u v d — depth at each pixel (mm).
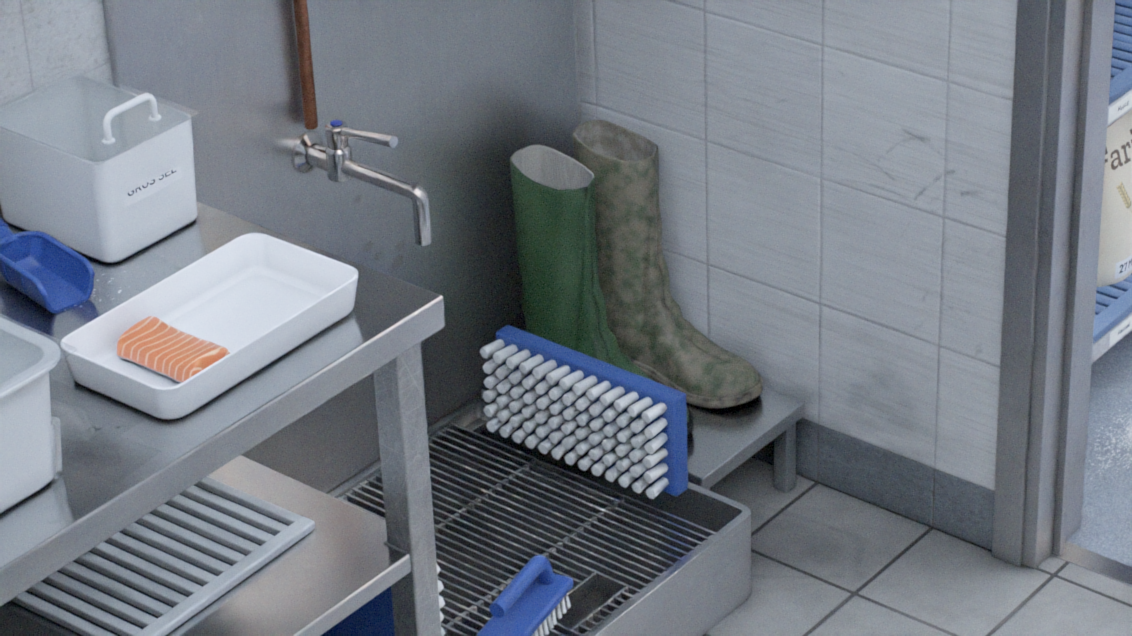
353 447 3949
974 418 3915
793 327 4067
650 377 4134
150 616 3087
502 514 3878
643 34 4019
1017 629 3834
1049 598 3893
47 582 3166
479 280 4068
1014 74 3613
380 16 3724
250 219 3639
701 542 3806
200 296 3062
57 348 2713
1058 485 3924
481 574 3763
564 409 3954
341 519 3257
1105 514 4064
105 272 3132
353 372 2974
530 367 3919
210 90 3509
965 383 3899
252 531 3222
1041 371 3797
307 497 3299
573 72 4101
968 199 3761
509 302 4142
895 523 4064
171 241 3189
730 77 3946
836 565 3979
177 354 2906
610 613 3671
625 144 4065
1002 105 3661
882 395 4009
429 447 4041
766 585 3944
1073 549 3988
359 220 3813
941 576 3947
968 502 3987
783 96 3897
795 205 3966
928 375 3937
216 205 3580
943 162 3763
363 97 3745
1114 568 3945
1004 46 3620
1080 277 3763
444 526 3868
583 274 3980
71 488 2756
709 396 4067
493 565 3787
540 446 3964
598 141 4074
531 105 4044
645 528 3836
